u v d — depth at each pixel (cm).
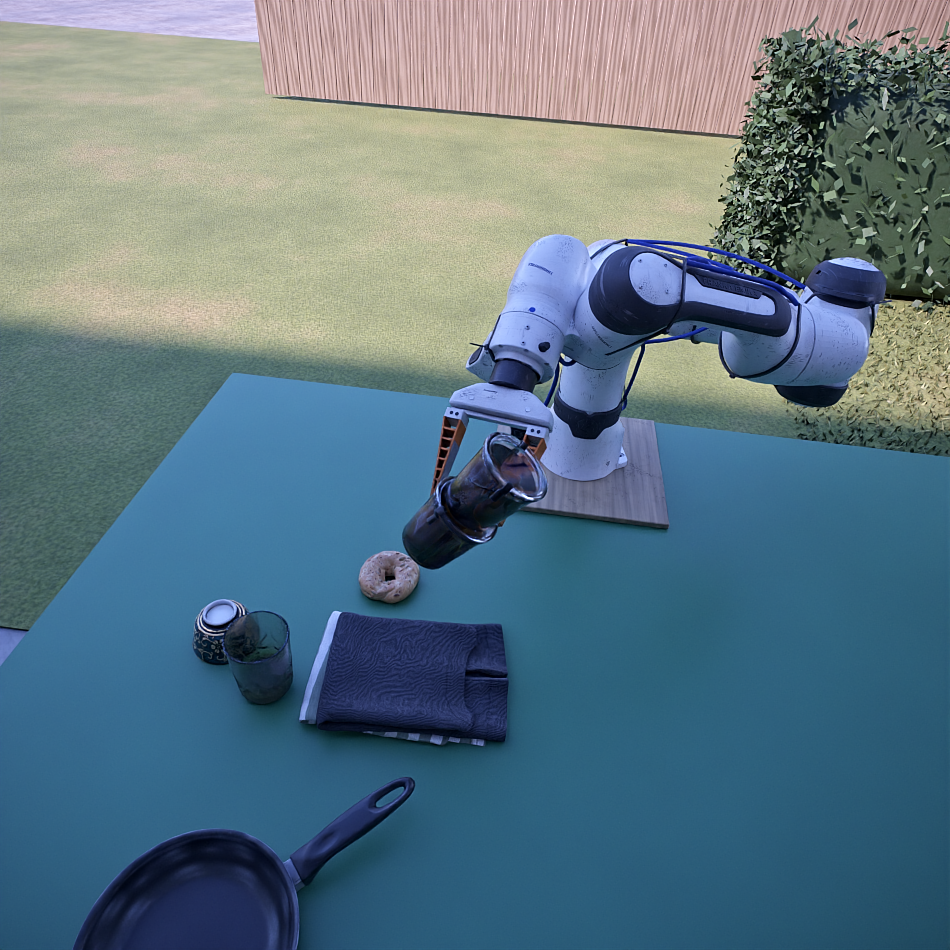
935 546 115.5
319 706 82.1
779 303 79.9
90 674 87.5
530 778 80.0
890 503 123.8
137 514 110.8
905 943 68.8
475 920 68.3
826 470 130.6
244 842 69.5
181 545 106.0
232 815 74.9
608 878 72.0
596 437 117.4
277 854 72.1
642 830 76.1
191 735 81.9
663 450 132.7
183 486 116.8
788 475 128.7
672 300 73.2
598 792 79.2
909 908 71.4
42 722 82.1
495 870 72.0
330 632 92.5
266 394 140.4
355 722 81.1
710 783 80.8
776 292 80.5
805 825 77.5
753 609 102.3
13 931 65.4
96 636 92.1
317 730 83.3
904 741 86.5
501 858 73.0
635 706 88.3
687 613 101.0
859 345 87.0
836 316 86.9
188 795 76.3
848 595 105.6
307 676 89.1
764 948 67.8
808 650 96.9
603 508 116.6
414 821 75.5
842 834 77.0
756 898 71.3
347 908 68.5
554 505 116.5
